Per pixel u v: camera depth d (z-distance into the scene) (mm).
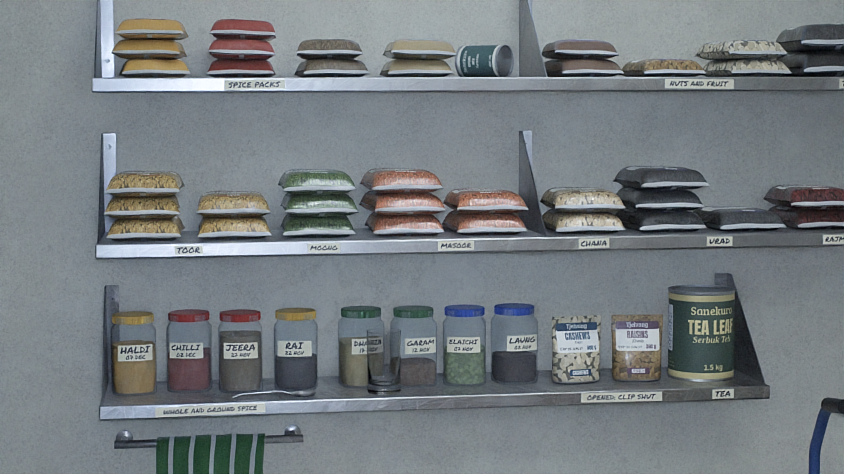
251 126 3589
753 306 3804
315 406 3383
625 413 3781
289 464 3672
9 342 3553
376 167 3640
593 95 3699
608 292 3748
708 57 3610
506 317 3539
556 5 3667
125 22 3291
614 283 3748
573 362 3541
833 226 3546
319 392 3463
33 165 3526
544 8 3664
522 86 3366
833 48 3504
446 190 3668
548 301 3728
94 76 3256
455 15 3635
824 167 3799
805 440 3854
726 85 3431
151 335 3432
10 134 3513
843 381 3855
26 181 3527
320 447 3679
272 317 3635
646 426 3791
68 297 3563
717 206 3650
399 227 3406
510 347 3534
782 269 3806
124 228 3318
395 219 3413
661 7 3705
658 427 3796
